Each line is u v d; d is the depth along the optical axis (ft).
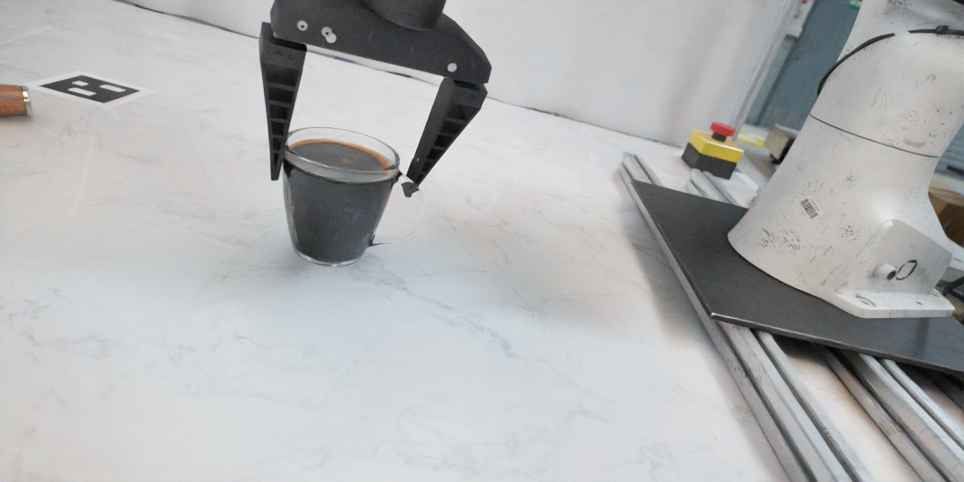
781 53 22.883
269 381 1.042
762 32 3.277
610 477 1.045
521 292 1.545
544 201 2.176
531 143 2.817
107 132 1.758
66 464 0.812
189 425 0.917
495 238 1.793
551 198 2.223
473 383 1.177
